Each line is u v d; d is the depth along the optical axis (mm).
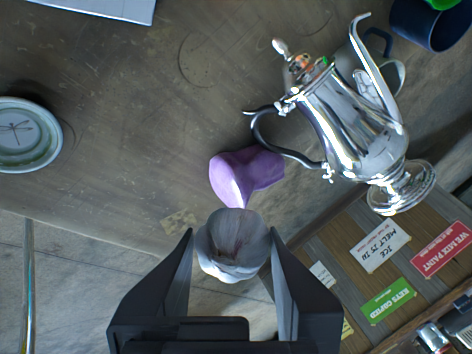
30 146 369
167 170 493
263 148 509
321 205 2401
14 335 1813
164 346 124
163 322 135
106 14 316
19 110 339
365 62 380
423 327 1867
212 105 453
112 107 392
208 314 2744
